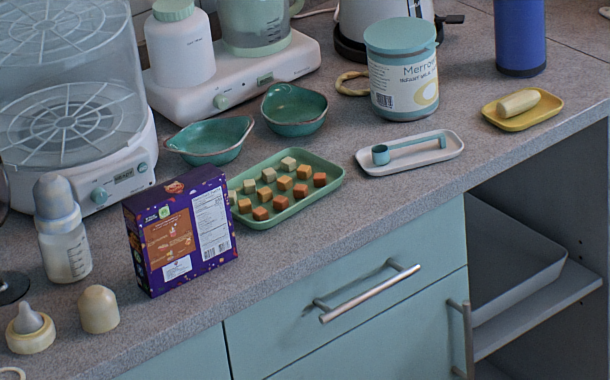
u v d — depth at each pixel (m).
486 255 2.290
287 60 2.073
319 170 1.857
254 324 1.733
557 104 1.930
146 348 1.585
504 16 1.985
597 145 2.096
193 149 1.941
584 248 2.217
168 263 1.645
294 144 1.937
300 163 1.882
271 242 1.726
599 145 2.092
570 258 2.258
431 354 1.962
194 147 1.946
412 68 1.911
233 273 1.677
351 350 1.858
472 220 2.379
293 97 2.022
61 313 1.648
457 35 2.177
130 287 1.678
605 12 2.164
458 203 1.887
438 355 1.973
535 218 2.300
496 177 2.353
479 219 2.364
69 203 1.664
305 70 2.100
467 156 1.849
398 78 1.918
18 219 1.852
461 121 1.934
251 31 2.061
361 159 1.869
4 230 1.832
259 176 1.862
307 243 1.714
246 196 1.825
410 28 1.946
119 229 1.798
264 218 1.760
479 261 2.278
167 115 2.023
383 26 1.963
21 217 1.856
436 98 1.964
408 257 1.863
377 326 1.873
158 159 1.948
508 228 2.306
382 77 1.930
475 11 2.247
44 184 1.649
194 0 2.208
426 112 1.952
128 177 1.826
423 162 1.834
